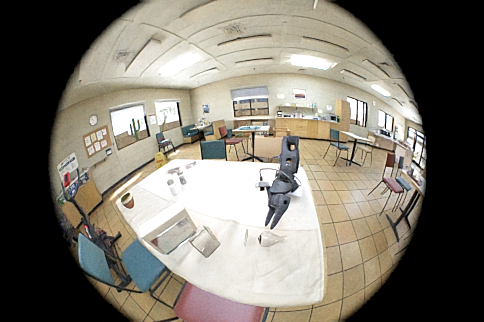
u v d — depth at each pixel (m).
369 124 2.569
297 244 0.240
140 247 0.409
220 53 1.904
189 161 0.935
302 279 0.136
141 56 0.815
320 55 1.346
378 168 1.301
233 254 0.247
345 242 0.548
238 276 0.183
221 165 0.793
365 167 1.543
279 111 4.048
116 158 1.994
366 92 1.895
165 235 0.224
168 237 0.232
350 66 1.060
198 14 0.393
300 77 3.221
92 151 1.091
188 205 0.447
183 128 4.886
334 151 2.643
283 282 0.146
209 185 0.581
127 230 0.843
